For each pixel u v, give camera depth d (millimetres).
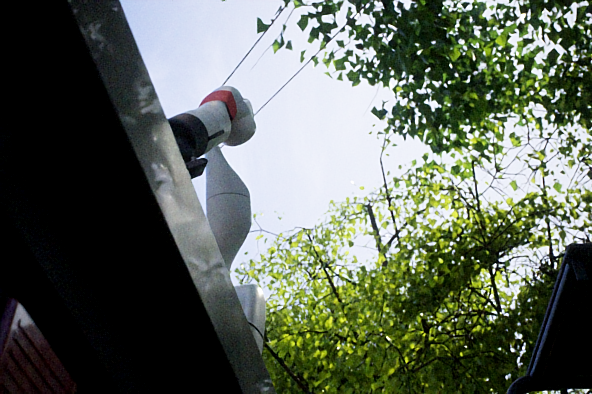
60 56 789
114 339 901
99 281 1020
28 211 745
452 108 14172
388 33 12044
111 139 794
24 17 760
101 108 768
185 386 1179
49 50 784
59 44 780
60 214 939
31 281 767
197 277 963
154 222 873
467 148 13524
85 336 829
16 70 801
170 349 1117
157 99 902
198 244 985
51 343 834
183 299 1043
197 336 1096
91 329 845
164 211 874
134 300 1045
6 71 802
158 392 1191
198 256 978
